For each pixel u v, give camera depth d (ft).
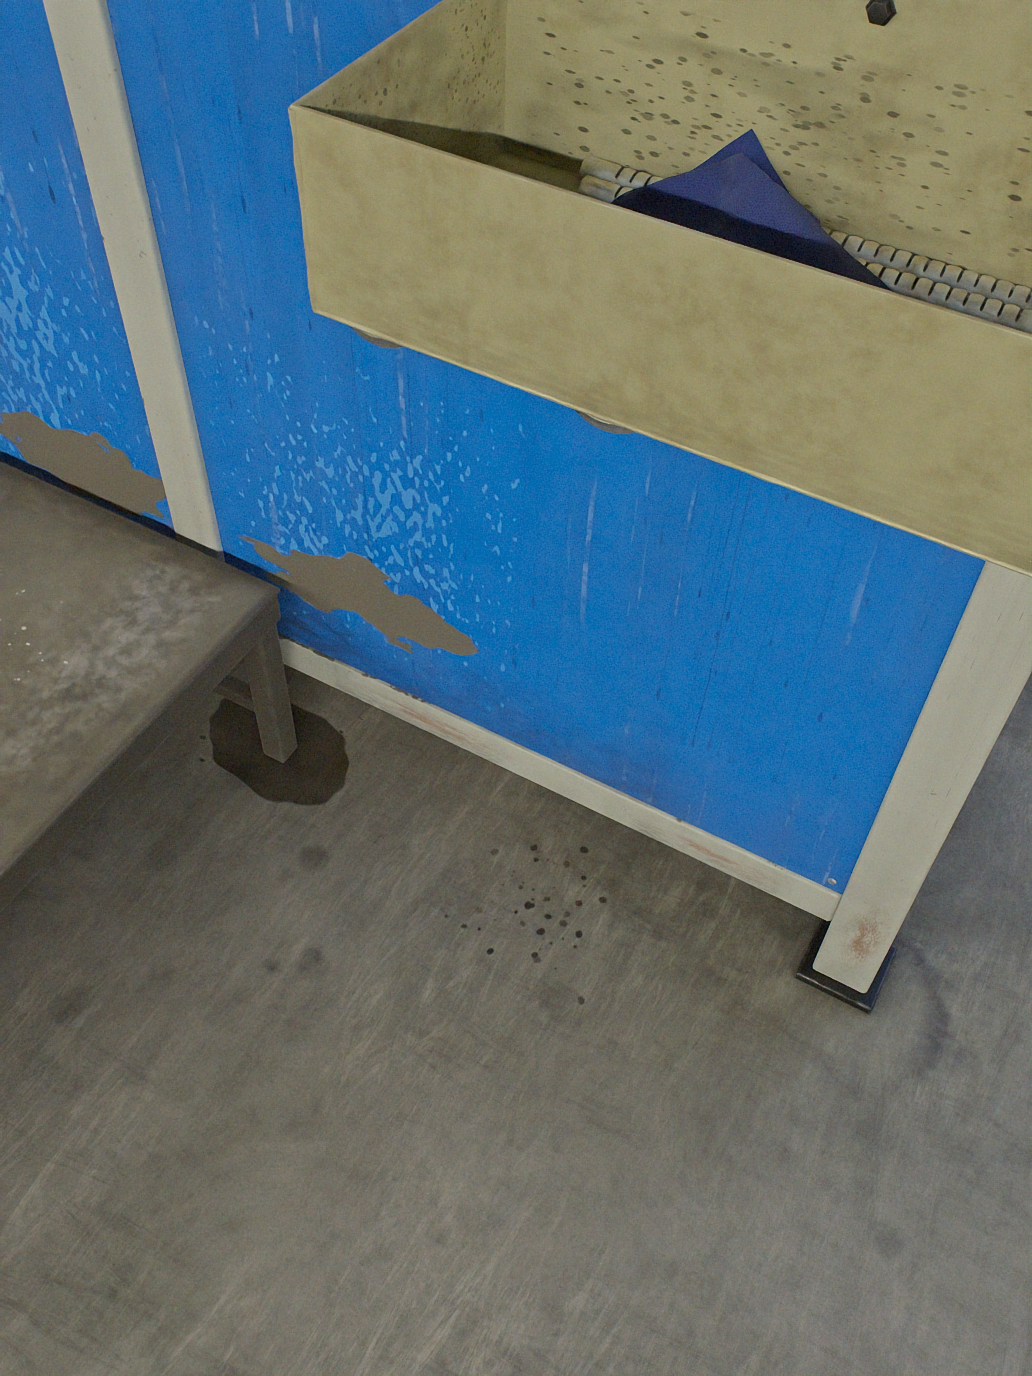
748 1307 3.768
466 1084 4.175
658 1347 3.693
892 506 2.051
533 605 3.897
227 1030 4.273
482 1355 3.667
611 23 2.499
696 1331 3.723
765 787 3.922
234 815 4.822
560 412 3.304
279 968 4.422
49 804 3.772
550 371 2.220
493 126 2.728
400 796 4.898
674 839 4.344
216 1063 4.199
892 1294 3.803
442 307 2.246
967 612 3.047
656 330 2.051
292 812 4.838
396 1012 4.329
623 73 2.555
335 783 4.927
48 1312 3.712
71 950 4.447
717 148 2.561
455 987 4.394
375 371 3.550
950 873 4.743
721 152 2.532
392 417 3.642
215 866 4.677
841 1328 3.740
